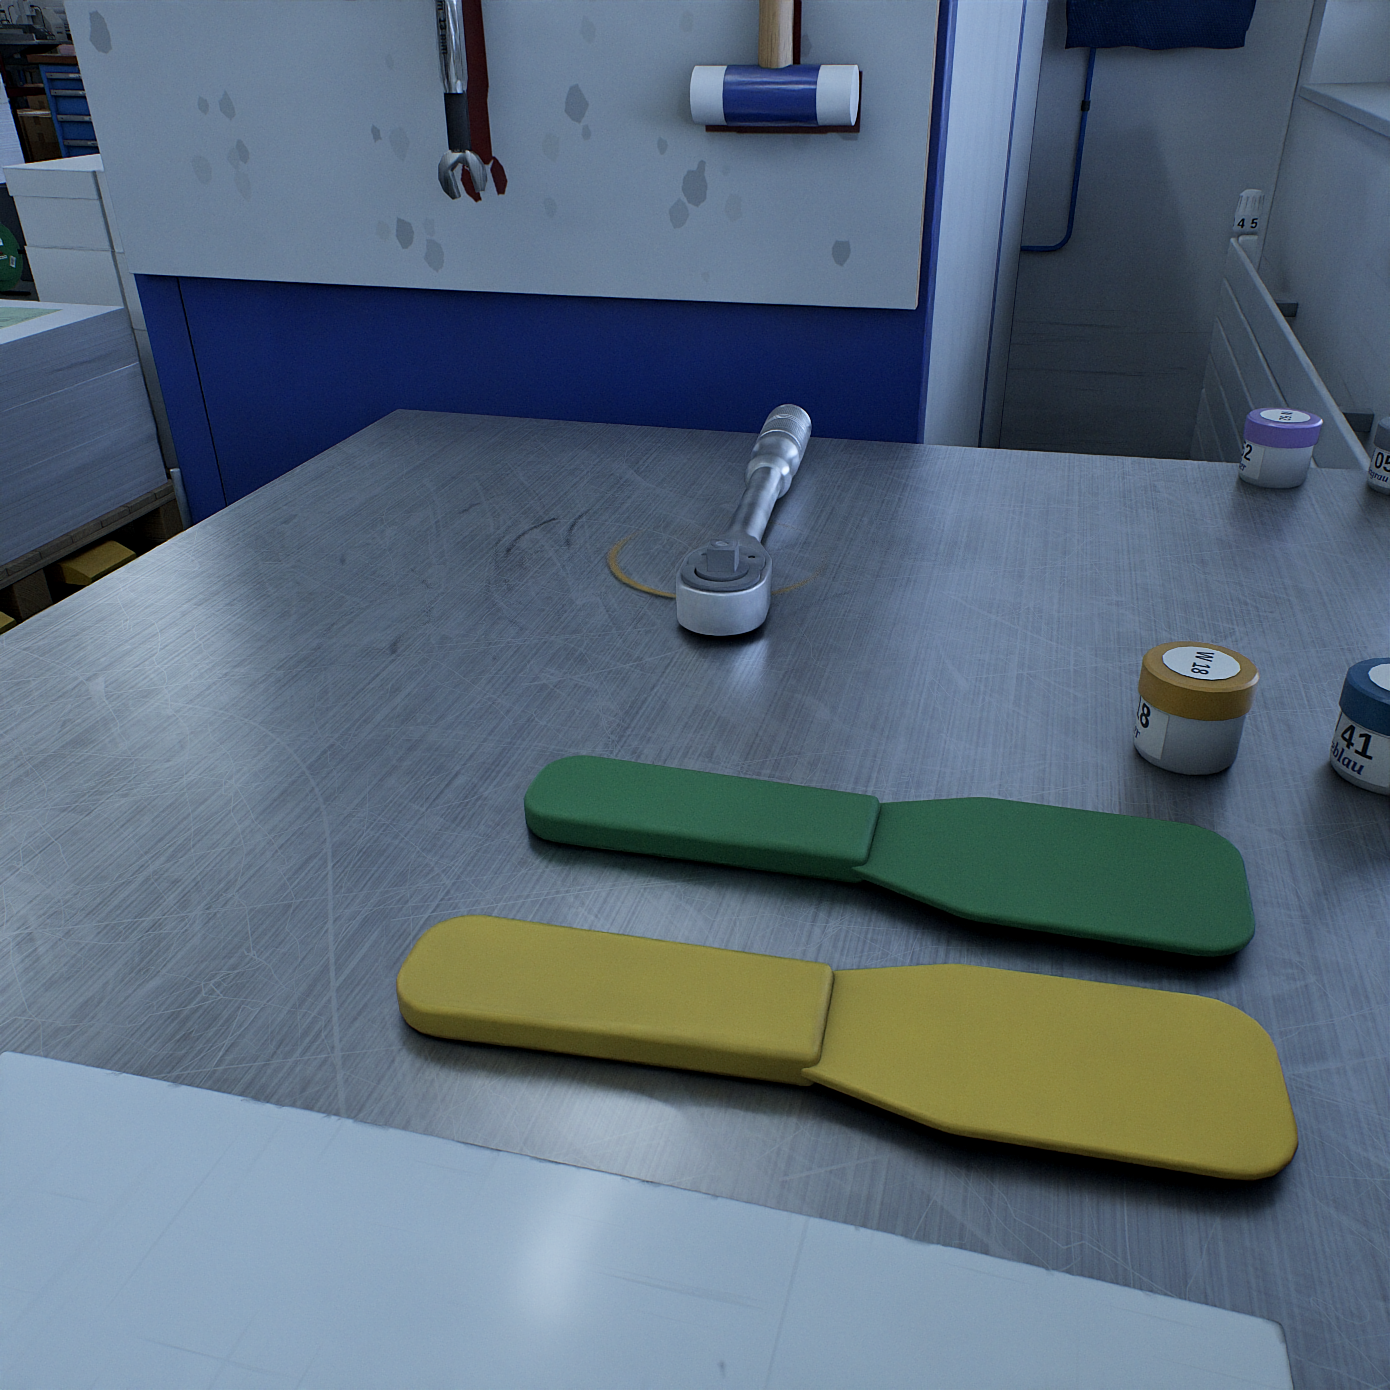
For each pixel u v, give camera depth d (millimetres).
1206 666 411
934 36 733
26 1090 285
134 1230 252
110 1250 248
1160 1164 270
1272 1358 226
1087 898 347
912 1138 284
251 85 851
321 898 364
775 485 619
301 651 506
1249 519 622
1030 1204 268
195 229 911
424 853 382
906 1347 227
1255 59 2602
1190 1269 255
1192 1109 281
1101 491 662
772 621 526
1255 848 380
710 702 464
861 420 862
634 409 901
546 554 594
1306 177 2367
